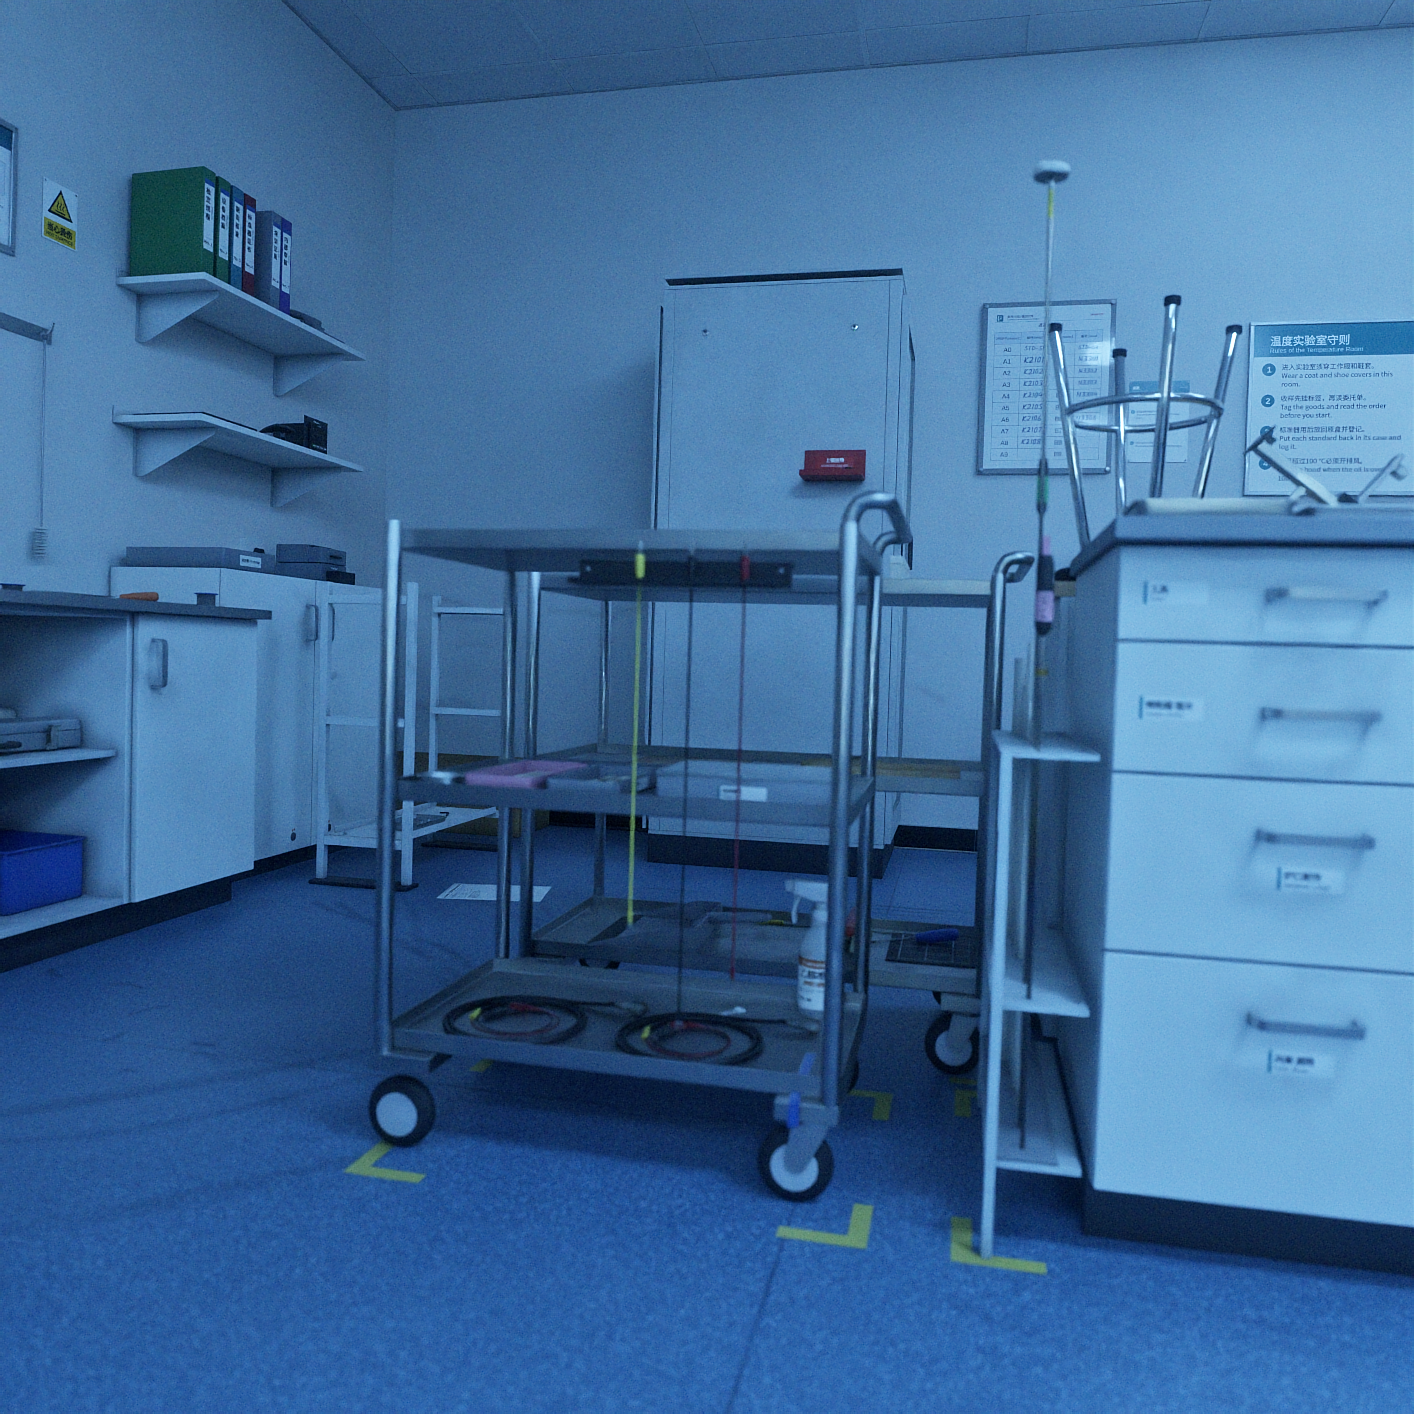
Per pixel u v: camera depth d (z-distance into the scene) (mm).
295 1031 2024
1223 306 3985
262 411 3892
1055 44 4042
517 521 4605
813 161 4302
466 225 4629
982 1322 1185
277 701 3379
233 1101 1702
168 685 2674
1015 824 1638
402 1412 1015
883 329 3598
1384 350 3857
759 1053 1563
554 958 2042
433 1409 1021
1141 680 1281
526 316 4578
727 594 2048
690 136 4408
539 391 4572
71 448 3064
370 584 4646
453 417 4659
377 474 4668
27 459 2920
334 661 3679
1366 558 1225
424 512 4697
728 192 4379
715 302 3719
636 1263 1284
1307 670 1241
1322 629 1237
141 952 2503
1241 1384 1088
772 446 3686
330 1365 1079
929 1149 1611
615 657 4522
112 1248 1274
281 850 3426
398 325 4706
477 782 1597
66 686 2601
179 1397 1023
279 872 3442
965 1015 1890
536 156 4554
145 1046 1921
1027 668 1519
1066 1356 1129
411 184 4680
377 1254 1284
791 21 3954
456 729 4685
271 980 2328
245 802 2981
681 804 1454
